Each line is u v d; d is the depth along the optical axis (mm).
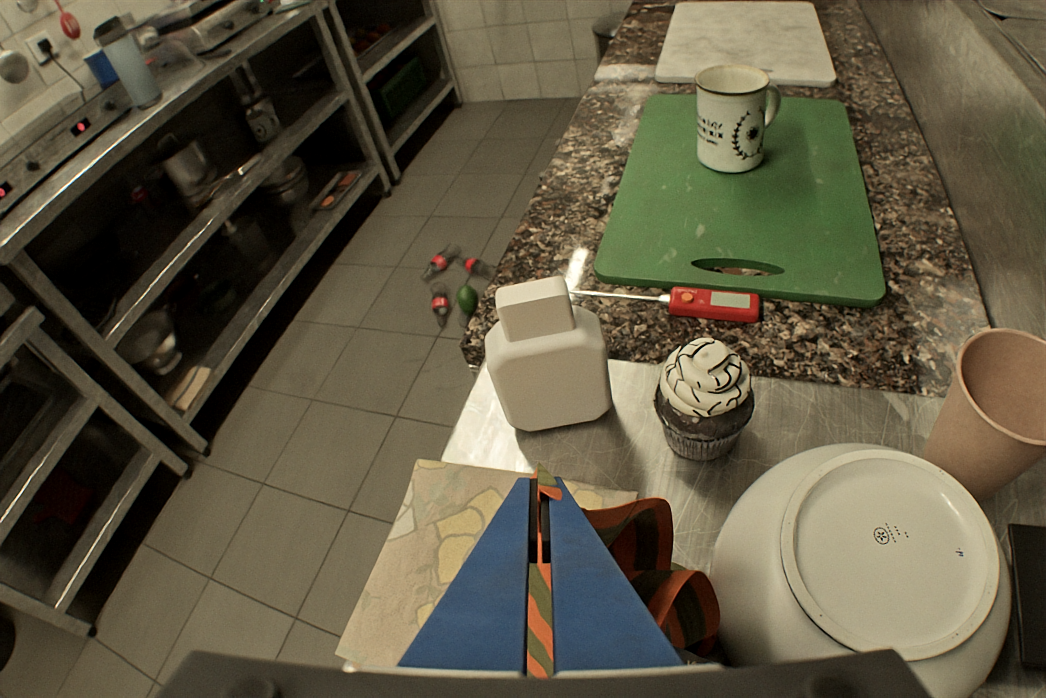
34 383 1314
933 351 389
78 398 1265
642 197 576
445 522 365
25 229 1019
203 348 1713
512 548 115
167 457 1495
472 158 2466
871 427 343
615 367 426
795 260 471
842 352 410
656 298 480
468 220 2142
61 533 1321
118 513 1346
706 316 459
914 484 243
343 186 2194
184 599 1309
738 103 508
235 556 1373
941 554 218
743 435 364
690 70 764
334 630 1193
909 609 207
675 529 333
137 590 1350
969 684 192
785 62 735
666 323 470
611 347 466
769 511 262
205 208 1609
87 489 1381
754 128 530
